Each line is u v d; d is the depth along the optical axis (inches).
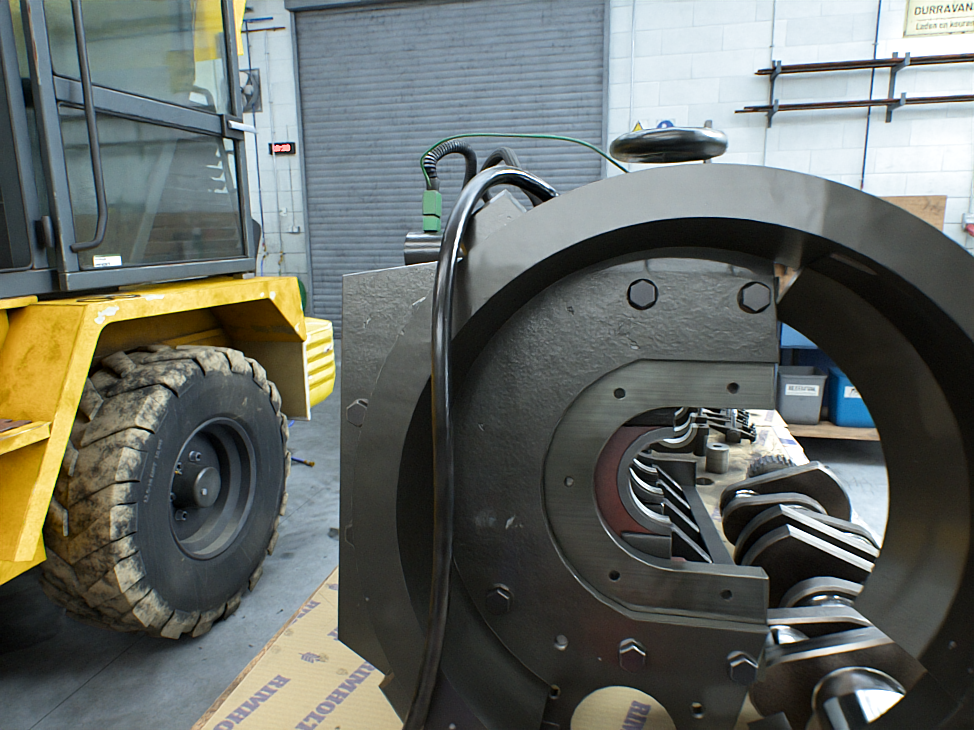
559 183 288.44
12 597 99.33
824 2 254.05
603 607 20.36
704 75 268.61
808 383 149.29
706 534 29.30
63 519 72.62
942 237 14.73
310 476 146.19
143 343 93.16
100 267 75.00
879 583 19.02
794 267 18.85
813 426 150.50
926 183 258.25
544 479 21.18
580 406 20.88
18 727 73.16
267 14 305.29
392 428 17.52
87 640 88.58
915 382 17.84
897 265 14.94
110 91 75.20
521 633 20.92
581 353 20.27
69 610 80.16
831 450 157.82
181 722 73.54
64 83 69.36
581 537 21.00
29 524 61.01
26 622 92.89
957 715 15.57
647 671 20.15
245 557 95.67
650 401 20.44
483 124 291.04
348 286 21.76
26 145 67.67
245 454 97.95
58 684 80.03
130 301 72.17
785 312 19.30
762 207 15.48
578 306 20.24
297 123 308.70
